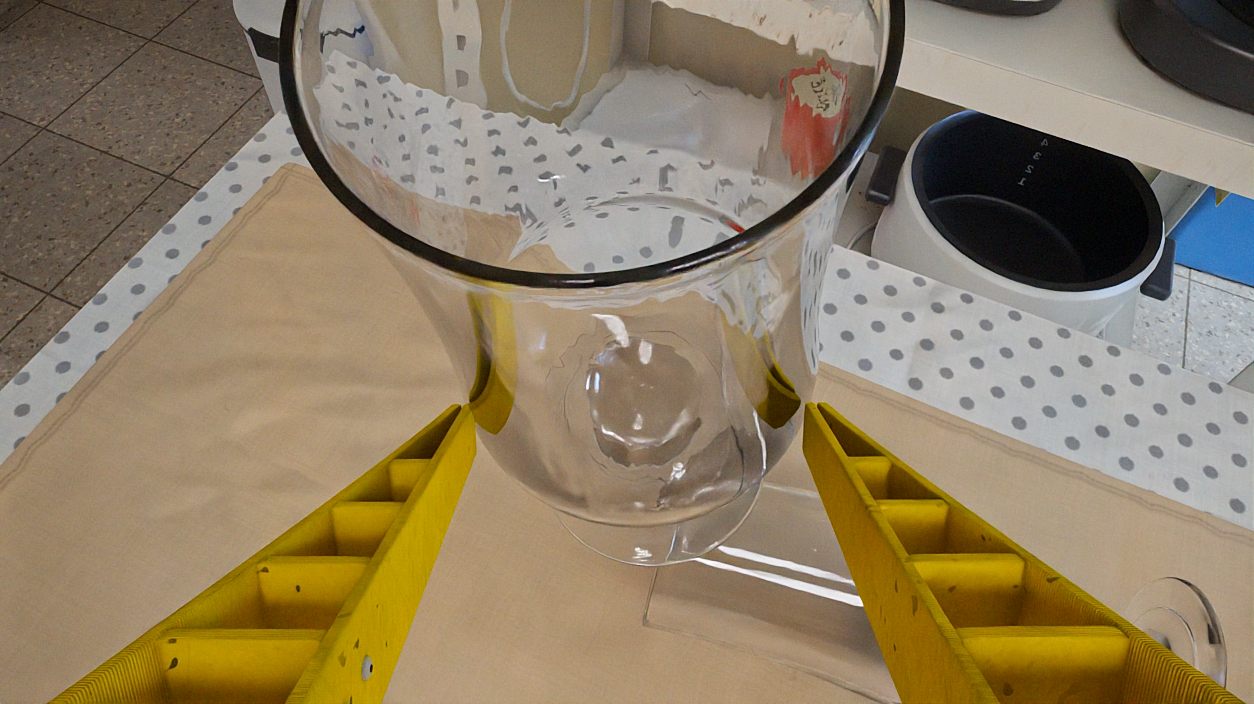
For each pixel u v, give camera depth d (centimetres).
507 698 33.4
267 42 128.1
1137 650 8.8
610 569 36.5
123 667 8.6
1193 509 39.4
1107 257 79.0
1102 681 9.1
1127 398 42.7
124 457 38.2
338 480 38.1
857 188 94.8
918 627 9.7
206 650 9.0
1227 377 145.6
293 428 39.4
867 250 89.9
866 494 12.3
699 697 33.8
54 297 142.7
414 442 14.4
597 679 34.0
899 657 10.4
